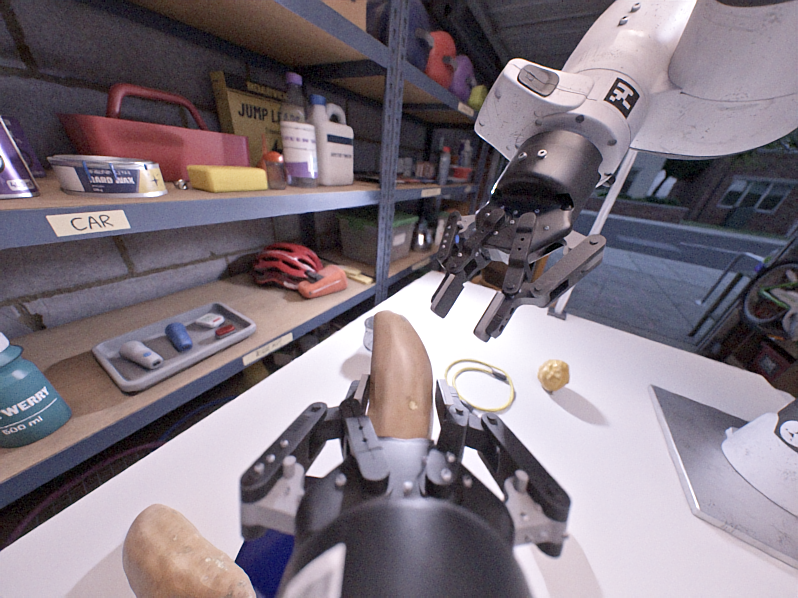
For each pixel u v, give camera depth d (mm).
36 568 274
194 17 600
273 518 96
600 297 3308
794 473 380
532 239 193
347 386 530
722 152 200
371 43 619
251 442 412
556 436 475
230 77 681
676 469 439
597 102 185
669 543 348
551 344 735
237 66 764
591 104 186
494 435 134
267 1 500
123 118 613
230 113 708
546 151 192
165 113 670
